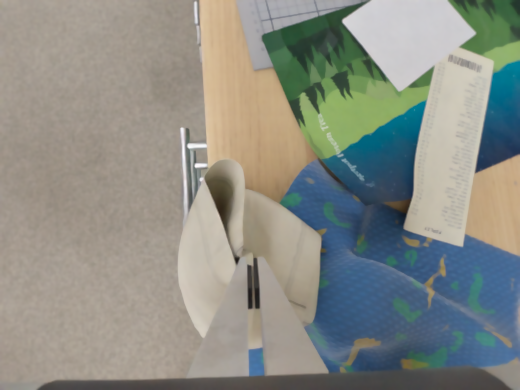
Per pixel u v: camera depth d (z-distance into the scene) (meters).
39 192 1.236
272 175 0.389
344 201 0.356
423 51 0.419
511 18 0.436
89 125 1.280
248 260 0.181
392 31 0.419
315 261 0.347
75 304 1.195
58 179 1.247
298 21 0.413
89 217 1.237
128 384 0.051
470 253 0.392
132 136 1.286
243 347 0.118
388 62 0.414
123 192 1.257
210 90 0.397
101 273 1.215
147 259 1.232
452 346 0.367
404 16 0.423
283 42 0.407
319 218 0.378
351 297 0.321
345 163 0.382
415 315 0.338
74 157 1.261
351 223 0.363
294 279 0.334
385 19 0.420
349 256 0.355
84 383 0.051
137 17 1.349
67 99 1.287
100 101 1.295
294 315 0.135
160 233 1.247
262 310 0.139
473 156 0.408
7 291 1.184
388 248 0.385
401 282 0.337
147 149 1.284
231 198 0.262
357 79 0.410
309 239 0.359
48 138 1.263
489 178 0.407
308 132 0.394
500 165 0.410
